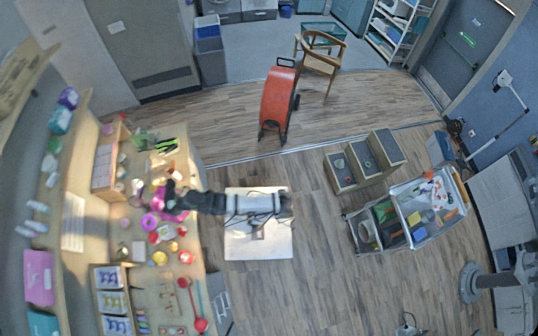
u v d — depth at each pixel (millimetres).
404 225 975
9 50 355
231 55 3043
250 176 2063
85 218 843
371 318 1366
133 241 996
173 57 2098
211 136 2290
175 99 2581
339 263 1649
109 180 962
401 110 2548
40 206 466
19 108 365
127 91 2273
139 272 926
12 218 376
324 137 2294
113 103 2361
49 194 540
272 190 1186
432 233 961
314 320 1402
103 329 589
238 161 2139
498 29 1158
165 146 1282
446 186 1107
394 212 1315
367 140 1887
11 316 195
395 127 2393
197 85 2570
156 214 1097
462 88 2011
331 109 2501
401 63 3112
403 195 1021
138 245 982
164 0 1482
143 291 875
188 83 2502
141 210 1104
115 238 1008
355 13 3148
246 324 1393
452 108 2291
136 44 1787
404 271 1558
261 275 1613
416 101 2664
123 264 779
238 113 2450
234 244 1037
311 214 1879
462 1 1490
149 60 2022
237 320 1409
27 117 519
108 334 562
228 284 1568
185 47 2032
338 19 3847
